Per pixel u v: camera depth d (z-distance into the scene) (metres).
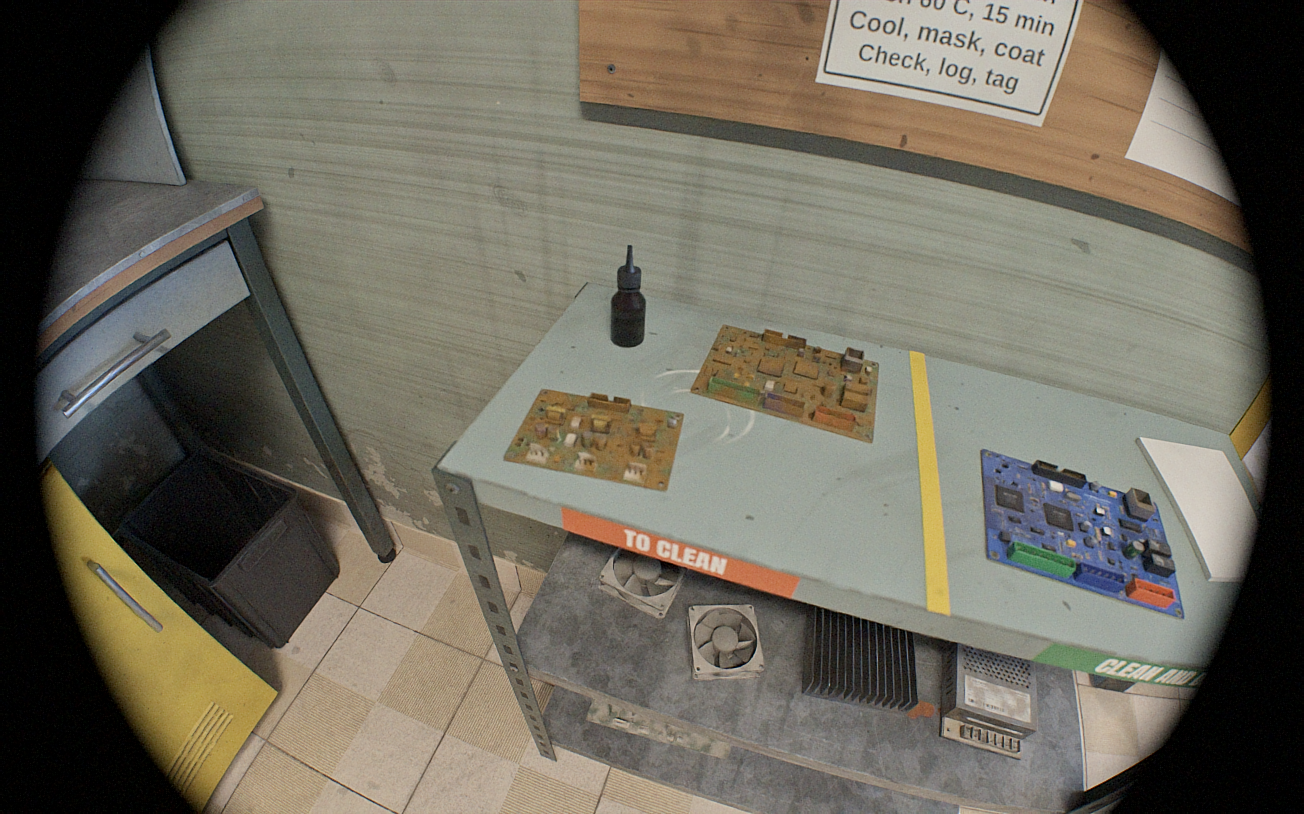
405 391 0.825
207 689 0.735
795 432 0.417
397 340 0.753
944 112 0.373
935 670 0.608
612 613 0.648
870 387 0.461
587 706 0.851
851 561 0.333
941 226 0.441
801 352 0.485
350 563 1.162
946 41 0.343
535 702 0.675
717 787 0.769
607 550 0.713
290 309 0.786
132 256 0.494
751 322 0.531
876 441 0.415
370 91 0.516
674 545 0.344
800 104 0.402
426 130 0.528
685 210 0.503
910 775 0.520
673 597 0.664
